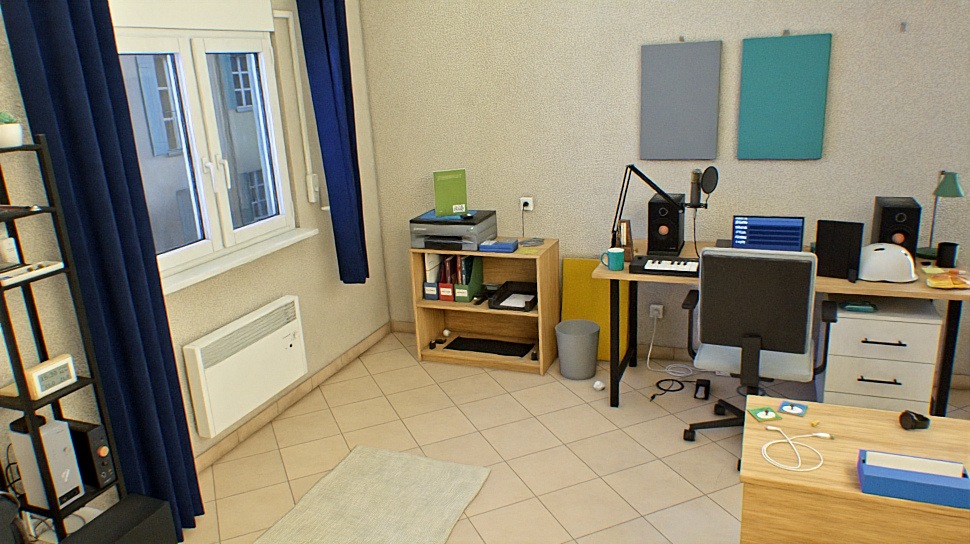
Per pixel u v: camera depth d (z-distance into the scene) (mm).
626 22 3722
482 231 4028
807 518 1682
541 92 4000
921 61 3285
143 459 2651
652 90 3735
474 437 3411
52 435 2239
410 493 2984
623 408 3609
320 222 4022
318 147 3963
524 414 3606
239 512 2928
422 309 4295
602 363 4153
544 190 4160
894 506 1595
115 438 2558
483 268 4398
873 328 3050
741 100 3587
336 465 3237
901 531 1606
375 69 4348
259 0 3447
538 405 3692
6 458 2408
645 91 3750
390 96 4362
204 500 3026
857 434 1859
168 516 2336
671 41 3666
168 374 2670
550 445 3302
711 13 3558
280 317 3583
